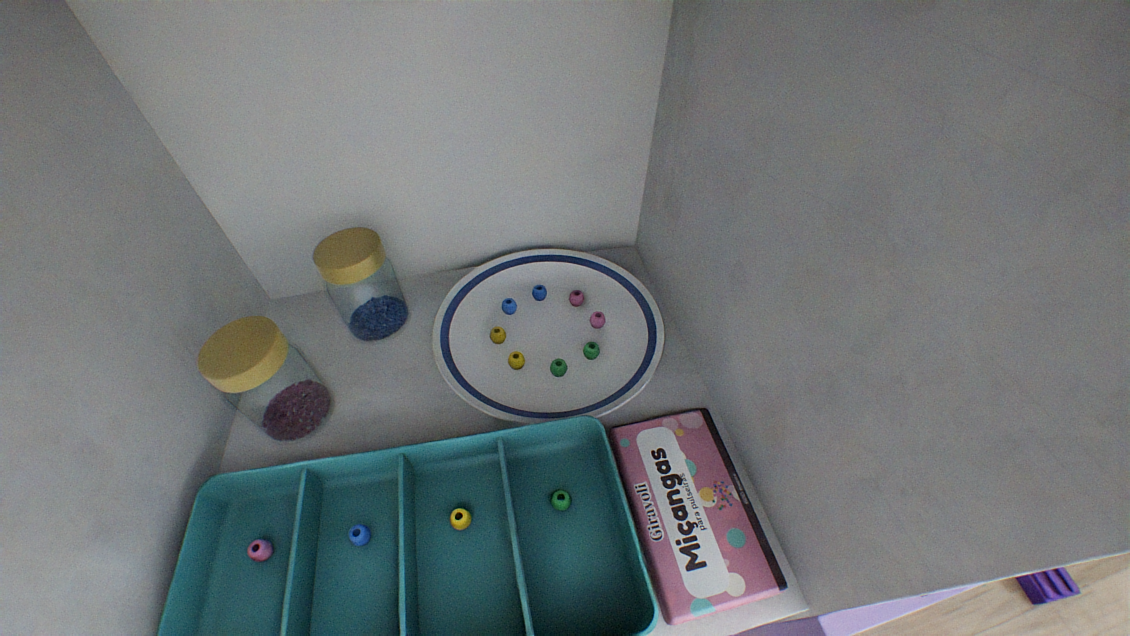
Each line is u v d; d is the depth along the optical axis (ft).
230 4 0.709
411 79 0.893
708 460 0.892
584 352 1.086
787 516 0.782
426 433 0.983
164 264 0.834
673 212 1.087
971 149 0.371
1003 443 0.384
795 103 0.592
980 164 0.366
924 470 0.478
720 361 0.973
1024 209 0.337
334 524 0.832
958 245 0.402
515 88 0.957
